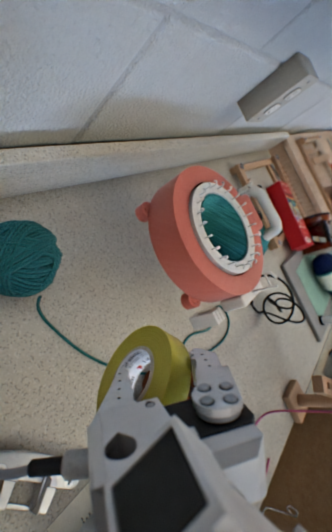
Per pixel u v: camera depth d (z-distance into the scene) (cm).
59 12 20.7
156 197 36.3
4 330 31.2
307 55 49.6
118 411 12.9
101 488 9.5
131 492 8.3
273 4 31.8
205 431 11.8
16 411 29.6
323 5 36.9
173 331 46.9
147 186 53.7
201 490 7.1
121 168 45.8
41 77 25.6
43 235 29.6
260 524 8.0
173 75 35.5
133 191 50.9
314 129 137.3
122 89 33.1
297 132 121.4
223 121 61.2
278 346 66.1
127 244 46.2
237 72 43.0
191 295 36.1
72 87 28.7
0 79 23.7
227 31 32.3
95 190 45.4
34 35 21.4
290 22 37.5
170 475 7.9
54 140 36.3
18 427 29.3
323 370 240.3
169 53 31.1
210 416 12.0
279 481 124.3
